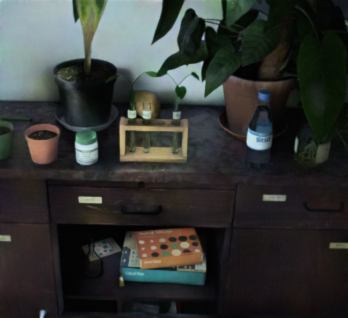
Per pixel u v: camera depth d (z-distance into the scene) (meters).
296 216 1.772
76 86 1.730
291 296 1.928
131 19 1.863
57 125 1.845
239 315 1.963
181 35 1.651
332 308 1.958
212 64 1.617
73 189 1.719
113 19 1.863
